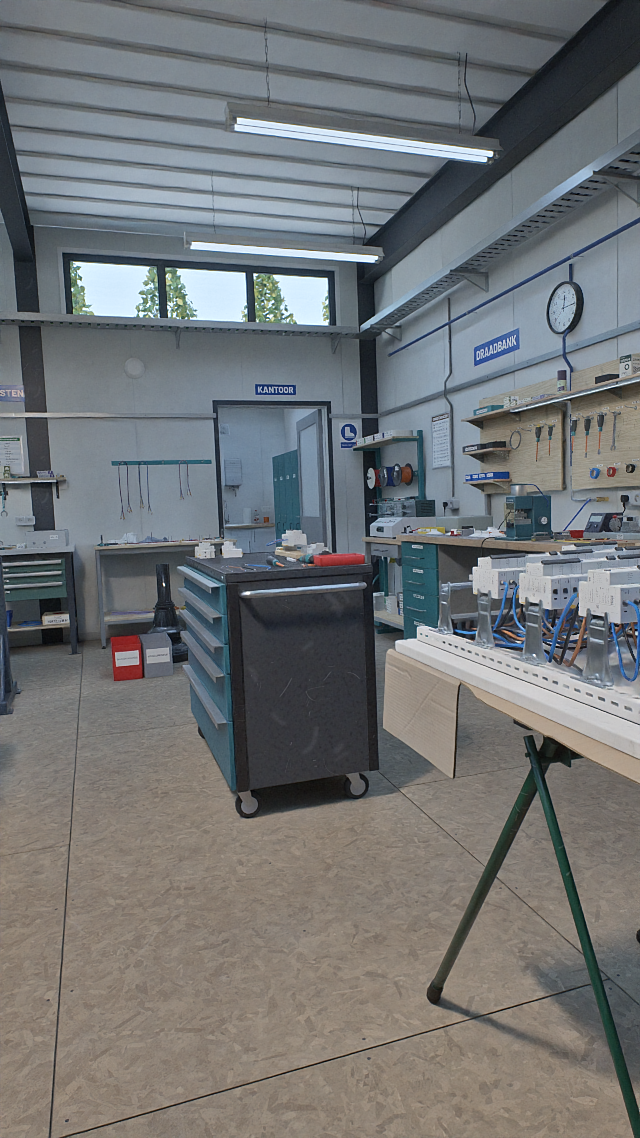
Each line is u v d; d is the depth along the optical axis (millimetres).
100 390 6304
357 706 2632
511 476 4854
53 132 4628
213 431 6638
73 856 2345
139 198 5609
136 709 4081
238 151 4996
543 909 1939
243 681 2490
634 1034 1477
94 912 2009
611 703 933
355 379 7033
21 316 5811
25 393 6114
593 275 4035
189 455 6586
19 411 6113
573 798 2646
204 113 4447
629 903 1952
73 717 3968
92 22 3587
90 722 3860
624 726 884
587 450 4099
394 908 1972
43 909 2035
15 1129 1305
